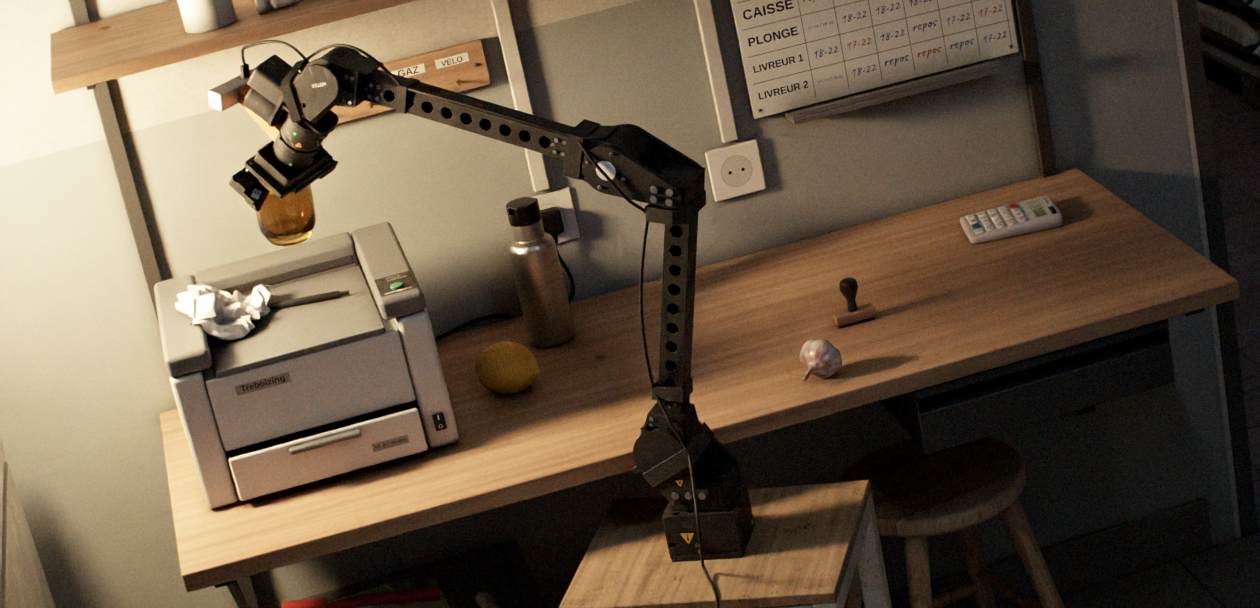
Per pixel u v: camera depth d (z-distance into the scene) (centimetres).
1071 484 418.4
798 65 381.5
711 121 382.6
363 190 373.7
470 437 345.6
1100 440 416.8
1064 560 422.1
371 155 372.2
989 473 373.6
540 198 380.0
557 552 400.7
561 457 333.5
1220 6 650.5
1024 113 394.0
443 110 315.7
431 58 367.6
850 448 406.5
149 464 380.2
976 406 341.4
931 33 384.7
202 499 343.7
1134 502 422.4
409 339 336.9
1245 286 530.7
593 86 376.5
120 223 366.8
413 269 379.6
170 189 366.9
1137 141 400.2
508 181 378.4
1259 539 428.1
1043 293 353.0
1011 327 344.1
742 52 378.8
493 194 378.6
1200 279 346.4
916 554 367.1
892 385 336.5
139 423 377.6
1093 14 391.1
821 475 406.9
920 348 343.6
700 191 307.6
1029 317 346.0
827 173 389.8
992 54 388.1
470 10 368.4
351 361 336.0
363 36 366.0
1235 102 641.6
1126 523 422.9
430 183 375.7
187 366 331.0
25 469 375.8
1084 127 397.2
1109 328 341.3
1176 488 423.5
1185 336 414.1
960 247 375.7
